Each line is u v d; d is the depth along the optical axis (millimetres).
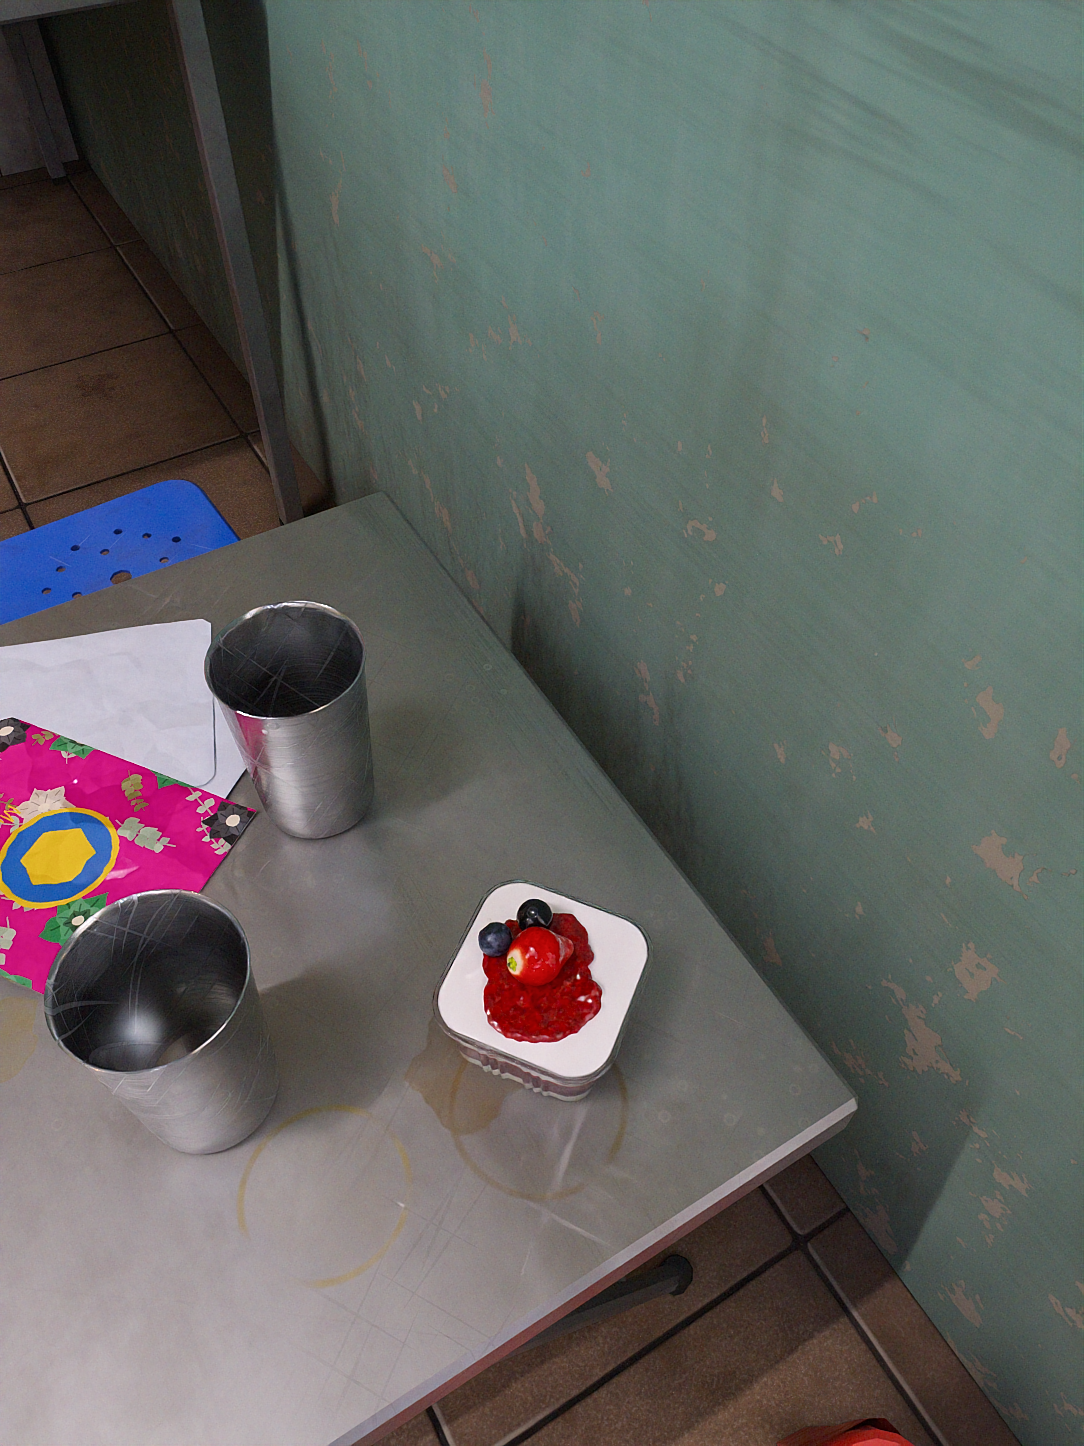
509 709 667
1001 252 414
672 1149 501
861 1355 817
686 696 781
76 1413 433
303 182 1058
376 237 951
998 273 419
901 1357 816
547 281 722
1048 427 426
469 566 1074
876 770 615
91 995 458
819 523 573
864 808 640
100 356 1642
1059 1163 609
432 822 614
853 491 540
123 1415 433
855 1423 620
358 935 568
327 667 590
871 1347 822
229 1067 442
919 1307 838
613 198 620
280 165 1097
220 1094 451
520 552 946
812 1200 887
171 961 487
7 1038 531
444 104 750
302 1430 431
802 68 463
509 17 640
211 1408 435
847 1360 814
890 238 458
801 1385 804
